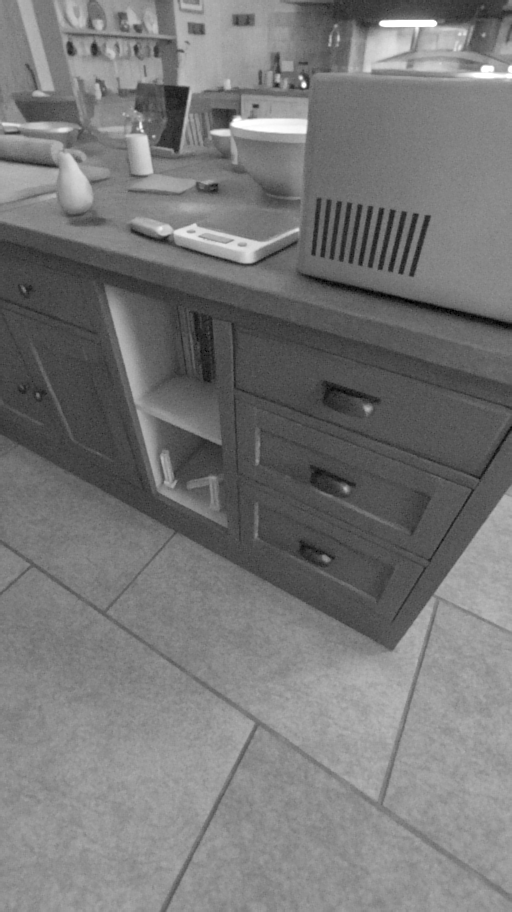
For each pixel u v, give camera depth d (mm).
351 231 518
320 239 544
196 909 762
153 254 666
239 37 4728
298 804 873
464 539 710
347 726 977
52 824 843
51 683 1031
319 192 509
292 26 4416
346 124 452
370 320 521
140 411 1082
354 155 466
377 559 877
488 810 872
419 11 3580
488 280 474
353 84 428
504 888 790
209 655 1087
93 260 716
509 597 1222
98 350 934
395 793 890
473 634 1141
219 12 4672
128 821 848
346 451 727
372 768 920
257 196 960
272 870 801
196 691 1024
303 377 673
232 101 4709
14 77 3161
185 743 946
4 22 2968
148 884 784
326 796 883
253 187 1026
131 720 977
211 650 1096
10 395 1392
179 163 1237
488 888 789
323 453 772
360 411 631
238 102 4670
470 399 551
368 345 577
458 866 810
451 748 950
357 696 1024
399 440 651
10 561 1275
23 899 767
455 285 495
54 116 1410
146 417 1114
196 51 4599
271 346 667
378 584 948
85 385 1082
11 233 788
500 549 1342
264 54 4704
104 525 1380
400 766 924
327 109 452
